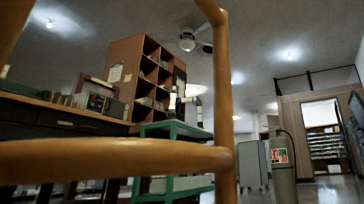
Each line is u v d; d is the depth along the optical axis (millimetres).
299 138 5514
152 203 1817
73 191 2066
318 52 5219
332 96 5645
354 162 4897
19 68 4945
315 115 9448
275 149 1896
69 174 356
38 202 1781
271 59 5382
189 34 3894
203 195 3604
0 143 365
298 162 5302
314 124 9315
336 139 8542
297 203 1729
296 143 5485
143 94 2513
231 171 696
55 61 4776
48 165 345
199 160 513
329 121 9157
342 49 5165
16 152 345
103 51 4544
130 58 2382
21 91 1306
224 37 933
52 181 357
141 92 2537
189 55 4509
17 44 4124
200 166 523
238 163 4038
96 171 370
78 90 1626
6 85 1245
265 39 4549
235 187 686
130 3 3372
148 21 3783
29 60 4666
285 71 6094
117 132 1725
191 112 9297
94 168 367
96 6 3380
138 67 2281
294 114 5798
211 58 5129
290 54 5175
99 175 375
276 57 5305
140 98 2504
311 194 2635
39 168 342
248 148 3885
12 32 601
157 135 2065
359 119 1658
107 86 1879
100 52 4571
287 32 4372
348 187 3139
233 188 677
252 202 2320
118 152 388
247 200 2520
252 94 7699
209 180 2137
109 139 403
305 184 4366
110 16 3605
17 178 339
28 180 344
